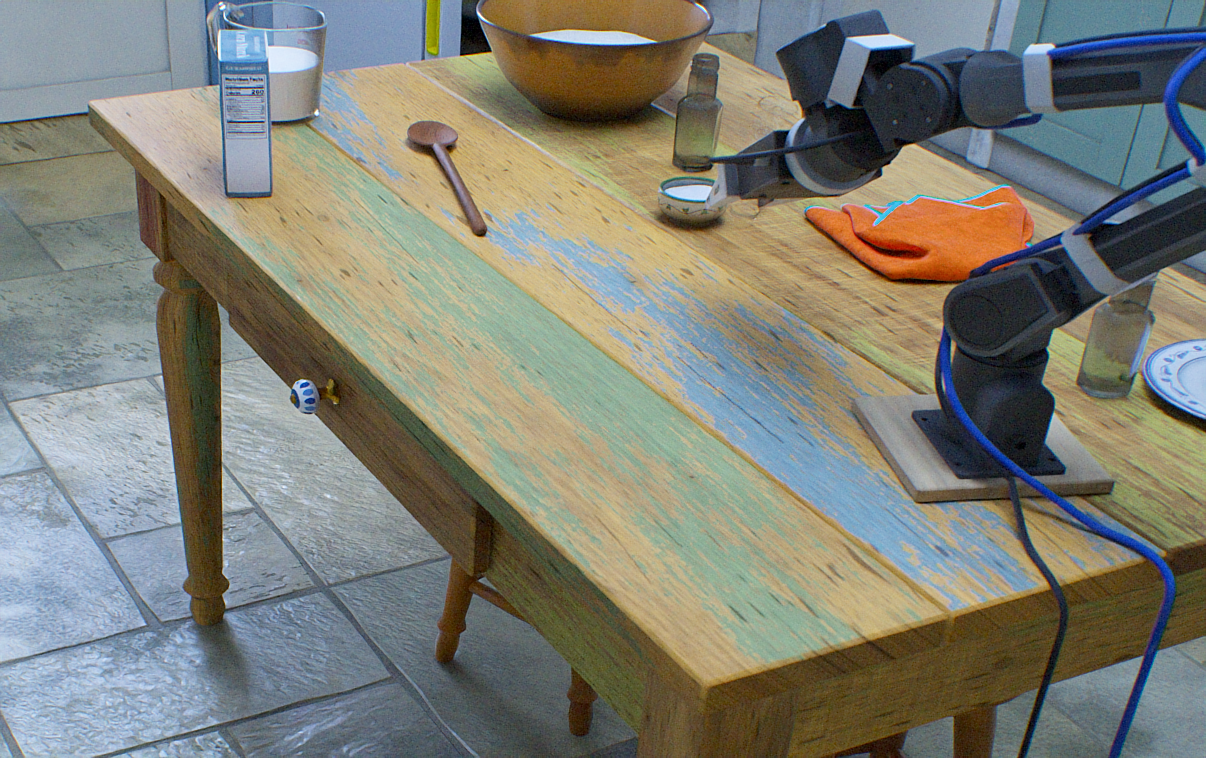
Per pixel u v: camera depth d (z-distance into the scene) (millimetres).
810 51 1288
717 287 1597
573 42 1833
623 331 1515
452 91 2028
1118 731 1301
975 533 1257
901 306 1573
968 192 1811
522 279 1599
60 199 3592
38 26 3598
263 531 2566
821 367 1469
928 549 1237
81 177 3695
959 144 3942
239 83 1668
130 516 2589
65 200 3588
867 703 1263
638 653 1163
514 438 1352
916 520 1269
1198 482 1326
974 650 1285
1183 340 1532
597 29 2040
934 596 1188
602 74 1862
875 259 1629
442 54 2906
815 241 1691
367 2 2991
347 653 2323
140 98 1976
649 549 1226
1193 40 1079
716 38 4357
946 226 1650
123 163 3769
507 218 1717
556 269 1619
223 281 1851
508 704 2242
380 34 2999
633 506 1273
